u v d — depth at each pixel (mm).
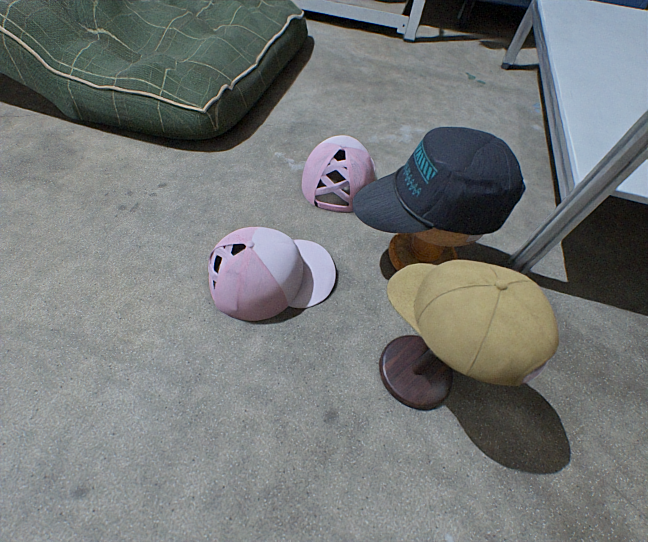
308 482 473
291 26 1078
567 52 808
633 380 592
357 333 608
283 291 580
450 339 347
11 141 839
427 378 552
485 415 541
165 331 585
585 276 718
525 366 328
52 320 583
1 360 539
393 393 540
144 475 465
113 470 466
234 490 462
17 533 421
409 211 527
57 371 535
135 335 578
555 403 560
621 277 723
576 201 525
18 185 757
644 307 682
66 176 783
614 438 535
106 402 514
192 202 763
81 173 792
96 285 627
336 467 486
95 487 453
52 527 427
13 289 611
